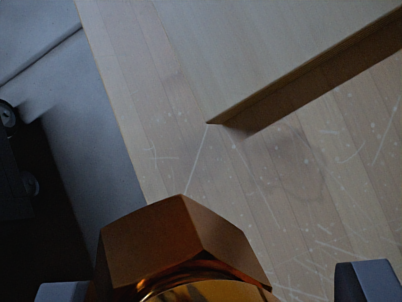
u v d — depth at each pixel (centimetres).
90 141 163.6
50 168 170.0
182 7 36.3
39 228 172.1
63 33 167.7
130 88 39.9
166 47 38.6
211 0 35.5
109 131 160.8
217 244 9.9
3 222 147.2
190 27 36.1
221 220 10.9
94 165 163.1
